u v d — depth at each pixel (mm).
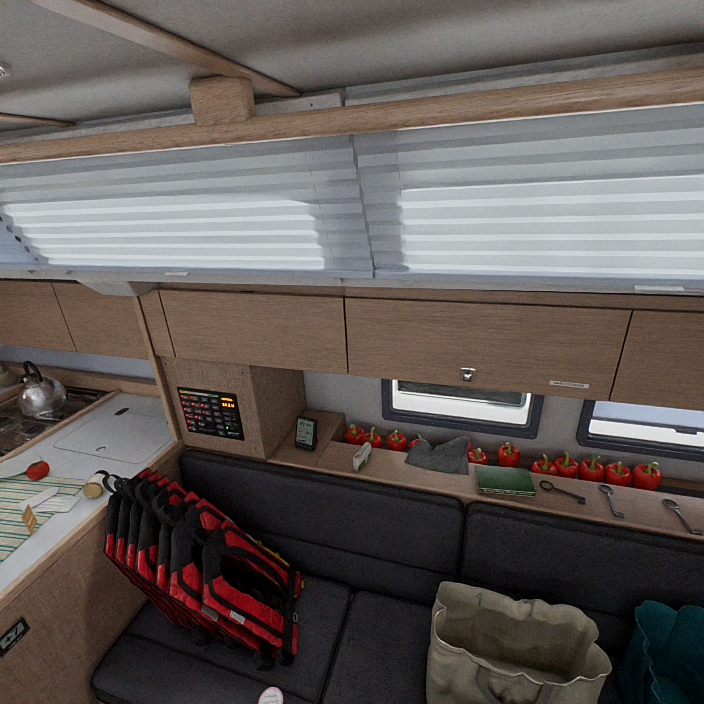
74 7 286
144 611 1389
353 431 1659
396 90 572
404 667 1186
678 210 577
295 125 489
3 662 987
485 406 1682
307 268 873
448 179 640
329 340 1147
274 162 710
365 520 1336
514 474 1328
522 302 955
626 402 968
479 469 1358
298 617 1337
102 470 1351
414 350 1080
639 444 1417
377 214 729
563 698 930
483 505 1223
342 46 419
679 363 897
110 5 301
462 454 1468
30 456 1493
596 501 1233
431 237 730
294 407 1678
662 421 1343
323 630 1302
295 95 610
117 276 1130
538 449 1555
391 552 1352
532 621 1099
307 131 489
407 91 558
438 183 649
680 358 892
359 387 1685
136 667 1223
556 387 1005
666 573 1074
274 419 1509
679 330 870
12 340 1946
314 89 608
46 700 1104
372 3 319
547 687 893
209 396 1410
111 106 660
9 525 1201
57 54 401
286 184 735
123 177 833
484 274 746
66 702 1164
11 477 1405
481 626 1169
